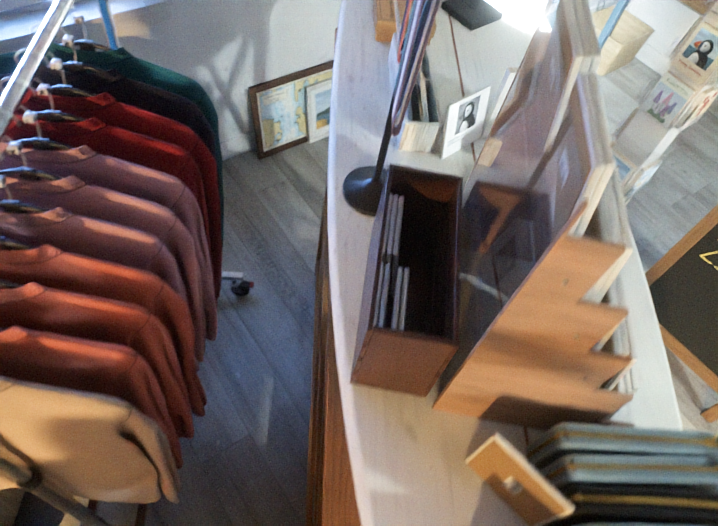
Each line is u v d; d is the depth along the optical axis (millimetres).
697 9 3078
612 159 364
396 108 611
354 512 764
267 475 1793
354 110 989
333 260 800
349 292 767
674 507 555
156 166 1073
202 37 2025
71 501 1145
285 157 2620
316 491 1326
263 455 1827
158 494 1187
